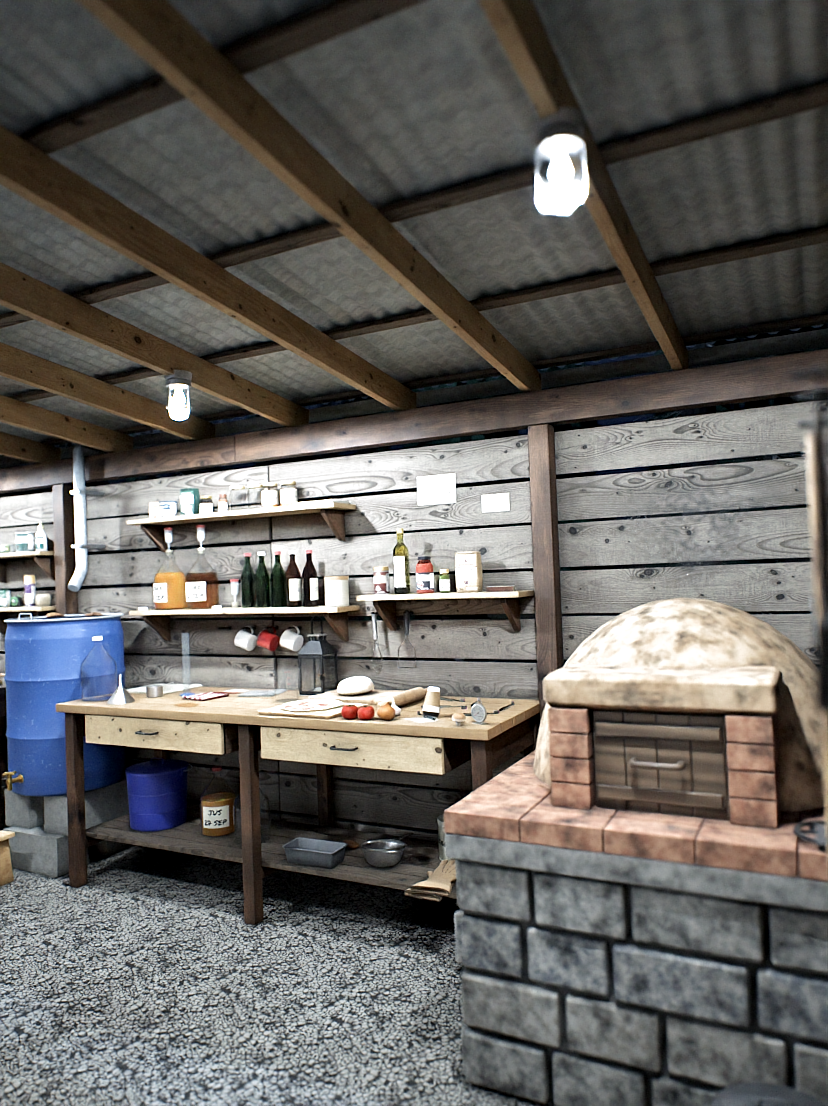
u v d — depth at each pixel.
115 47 1.622
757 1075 1.824
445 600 3.511
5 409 3.787
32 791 3.869
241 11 1.522
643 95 1.758
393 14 1.541
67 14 1.536
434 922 3.177
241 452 3.929
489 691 3.416
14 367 3.166
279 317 2.742
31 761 3.863
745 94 1.740
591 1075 2.000
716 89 1.736
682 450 3.053
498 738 2.888
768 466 2.915
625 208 2.190
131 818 3.758
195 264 2.375
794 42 1.601
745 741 1.949
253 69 1.645
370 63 1.653
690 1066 1.891
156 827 3.717
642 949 1.945
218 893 3.556
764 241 2.321
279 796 3.930
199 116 1.834
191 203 2.206
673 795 2.044
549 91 1.526
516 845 2.071
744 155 1.945
